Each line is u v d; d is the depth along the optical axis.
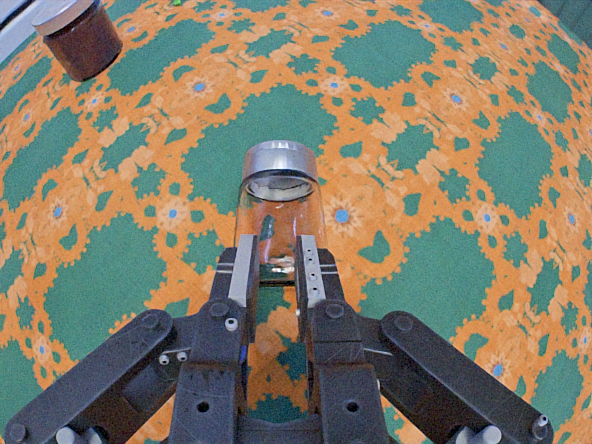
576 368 0.157
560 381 0.155
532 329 0.172
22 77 0.259
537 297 0.180
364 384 0.052
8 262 0.179
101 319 0.171
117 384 0.052
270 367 0.167
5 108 0.241
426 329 0.071
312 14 0.275
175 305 0.178
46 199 0.200
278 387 0.163
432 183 0.210
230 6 0.281
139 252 0.188
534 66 0.273
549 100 0.253
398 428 0.153
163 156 0.213
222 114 0.226
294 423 0.050
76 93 0.240
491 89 0.249
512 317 0.176
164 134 0.220
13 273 0.176
